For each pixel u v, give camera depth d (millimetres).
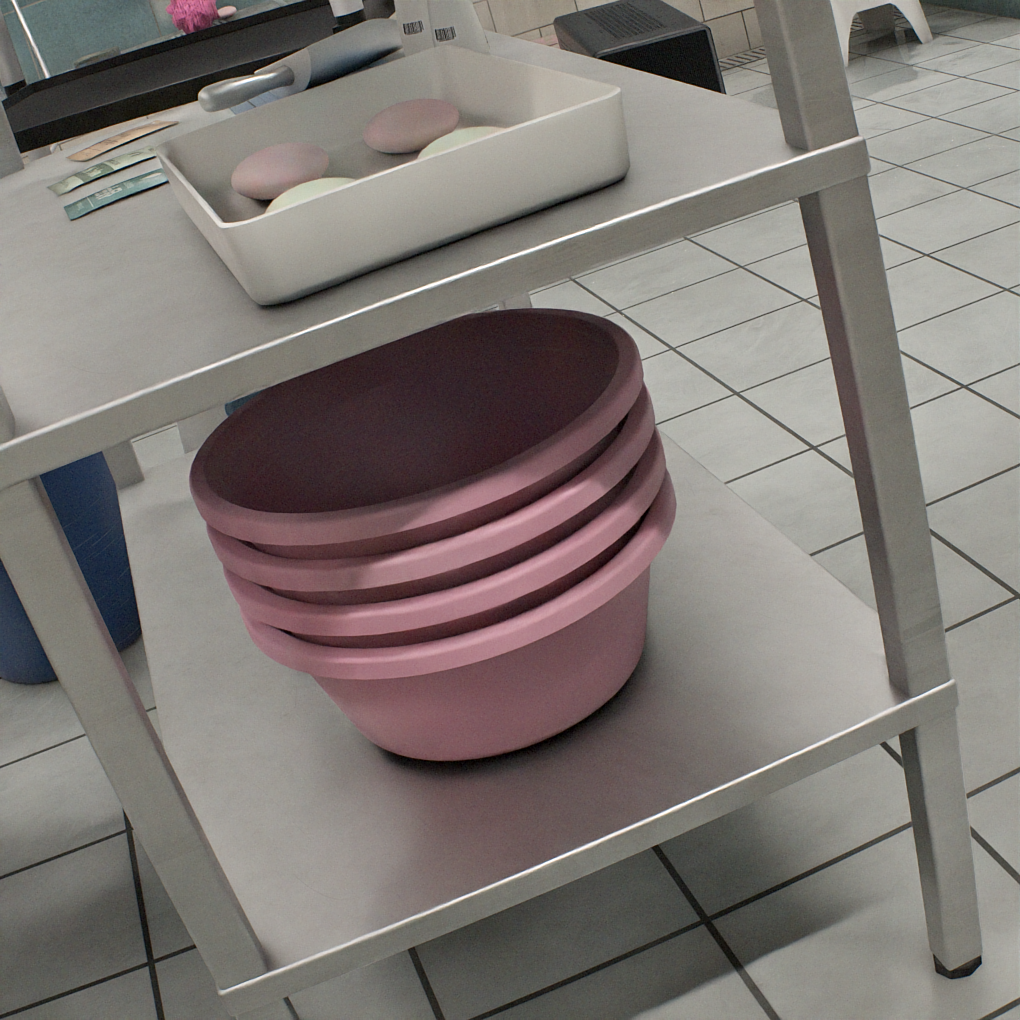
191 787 942
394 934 780
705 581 1004
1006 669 1217
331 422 984
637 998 1006
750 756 828
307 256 679
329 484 979
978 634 1272
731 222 2419
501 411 991
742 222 2405
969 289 1935
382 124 866
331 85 945
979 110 2656
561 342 949
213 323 695
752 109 790
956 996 925
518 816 835
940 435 1605
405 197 684
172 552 1266
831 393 1767
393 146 860
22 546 646
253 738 976
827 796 1142
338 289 688
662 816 805
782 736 836
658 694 904
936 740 851
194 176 934
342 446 987
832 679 870
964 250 2061
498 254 672
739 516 1070
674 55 2422
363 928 782
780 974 990
